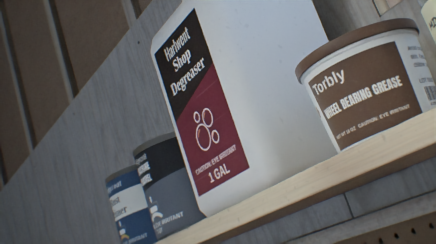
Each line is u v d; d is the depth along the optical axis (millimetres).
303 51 584
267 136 510
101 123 1259
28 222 1763
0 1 1812
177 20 588
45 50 1554
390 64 432
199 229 521
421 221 586
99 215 1315
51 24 1451
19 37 1725
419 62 447
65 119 1431
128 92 1141
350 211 697
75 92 1386
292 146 520
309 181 400
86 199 1369
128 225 760
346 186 488
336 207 714
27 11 1644
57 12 1455
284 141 517
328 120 456
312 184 398
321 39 608
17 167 1866
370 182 666
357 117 431
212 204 572
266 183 503
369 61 432
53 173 1539
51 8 1450
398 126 336
